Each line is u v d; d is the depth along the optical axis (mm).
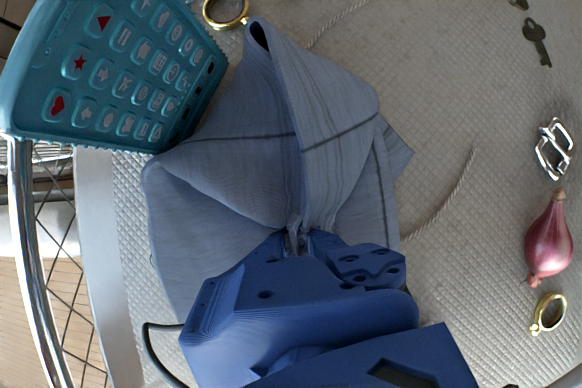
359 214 175
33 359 1736
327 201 162
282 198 164
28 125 73
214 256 168
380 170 175
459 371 55
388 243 172
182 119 174
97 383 1424
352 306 76
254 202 158
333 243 142
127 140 132
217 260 168
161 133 158
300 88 141
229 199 155
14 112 65
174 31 120
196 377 84
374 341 71
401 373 63
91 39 81
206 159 157
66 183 862
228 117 172
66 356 1432
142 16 96
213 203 167
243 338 79
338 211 177
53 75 74
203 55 156
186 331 83
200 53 152
